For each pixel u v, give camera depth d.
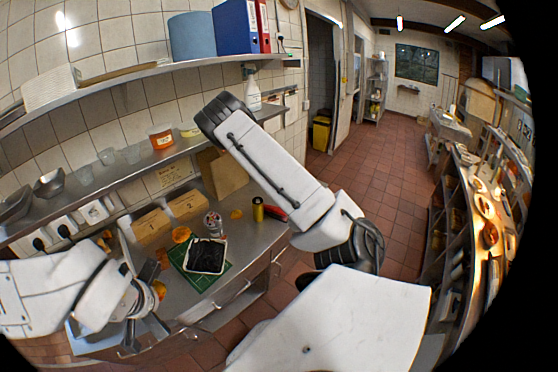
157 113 0.812
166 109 0.837
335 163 2.647
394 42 3.497
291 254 1.001
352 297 0.118
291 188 0.265
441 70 2.575
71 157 0.578
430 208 1.207
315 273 0.189
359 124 3.940
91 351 0.196
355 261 0.190
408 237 1.191
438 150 2.030
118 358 0.282
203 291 0.530
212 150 1.031
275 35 1.156
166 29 0.695
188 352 0.701
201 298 0.506
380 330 0.071
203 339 0.689
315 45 2.884
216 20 0.784
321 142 2.957
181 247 0.721
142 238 0.698
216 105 0.352
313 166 2.663
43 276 0.062
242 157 0.306
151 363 0.443
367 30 3.105
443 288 0.325
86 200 0.432
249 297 1.023
